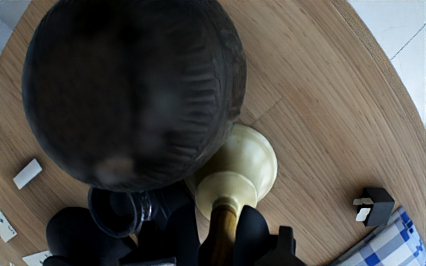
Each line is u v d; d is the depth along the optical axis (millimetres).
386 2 804
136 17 94
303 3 196
